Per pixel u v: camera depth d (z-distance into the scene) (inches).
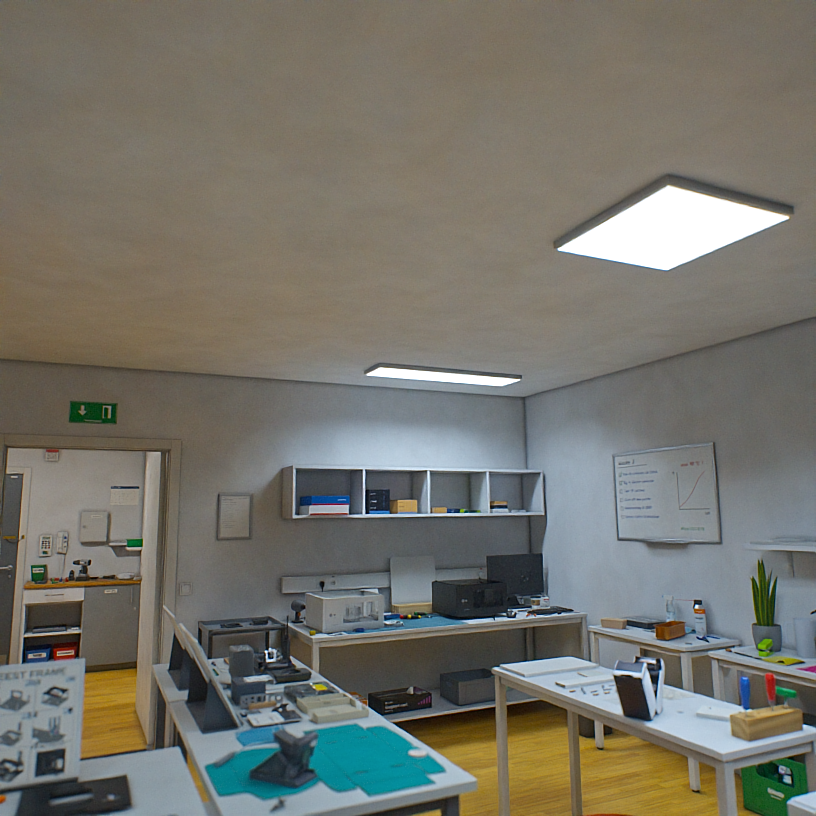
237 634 194.12
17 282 121.27
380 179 85.67
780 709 95.45
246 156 79.79
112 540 301.31
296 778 71.49
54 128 73.58
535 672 128.65
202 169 82.65
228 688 110.62
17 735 72.55
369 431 220.49
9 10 56.44
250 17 57.57
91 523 295.77
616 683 100.40
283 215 95.58
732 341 168.60
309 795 68.13
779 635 147.61
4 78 65.13
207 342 164.63
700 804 143.93
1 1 55.45
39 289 125.11
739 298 135.63
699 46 61.87
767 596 149.72
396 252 109.59
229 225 98.64
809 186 88.96
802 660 136.02
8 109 70.06
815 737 93.85
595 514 210.29
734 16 58.16
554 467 230.05
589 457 214.27
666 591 183.16
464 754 175.60
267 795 67.97
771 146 79.05
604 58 63.34
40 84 66.10
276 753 71.24
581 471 217.37
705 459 173.68
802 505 149.79
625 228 98.05
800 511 150.13
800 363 152.05
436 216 96.52
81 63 63.12
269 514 202.93
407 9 56.88
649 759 170.41
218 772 74.25
